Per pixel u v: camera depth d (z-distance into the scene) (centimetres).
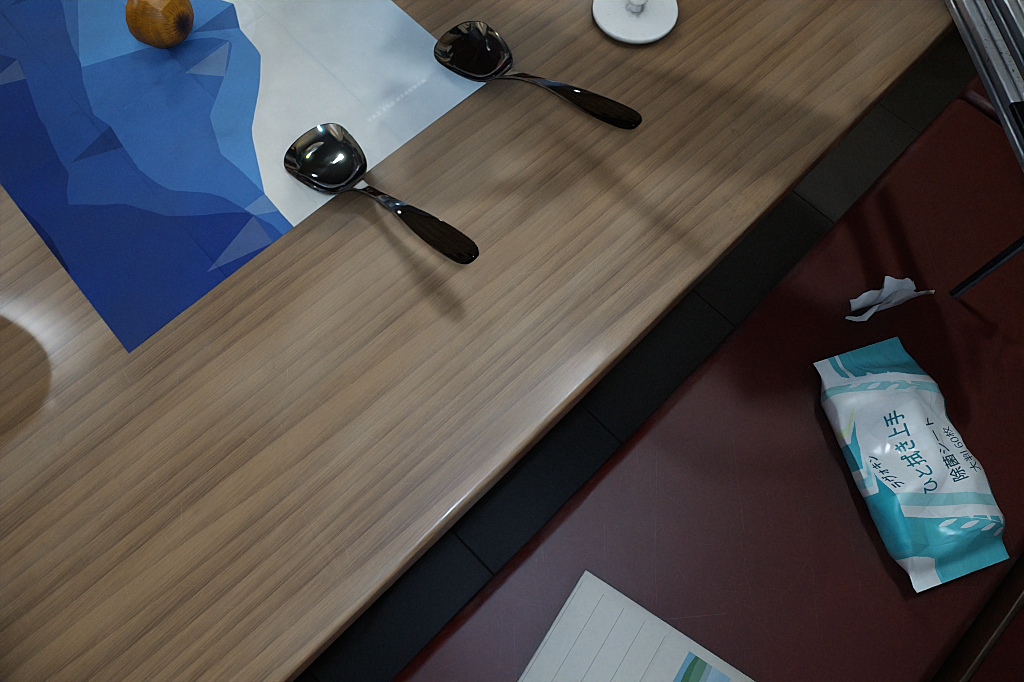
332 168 56.8
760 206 56.0
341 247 54.7
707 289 132.5
